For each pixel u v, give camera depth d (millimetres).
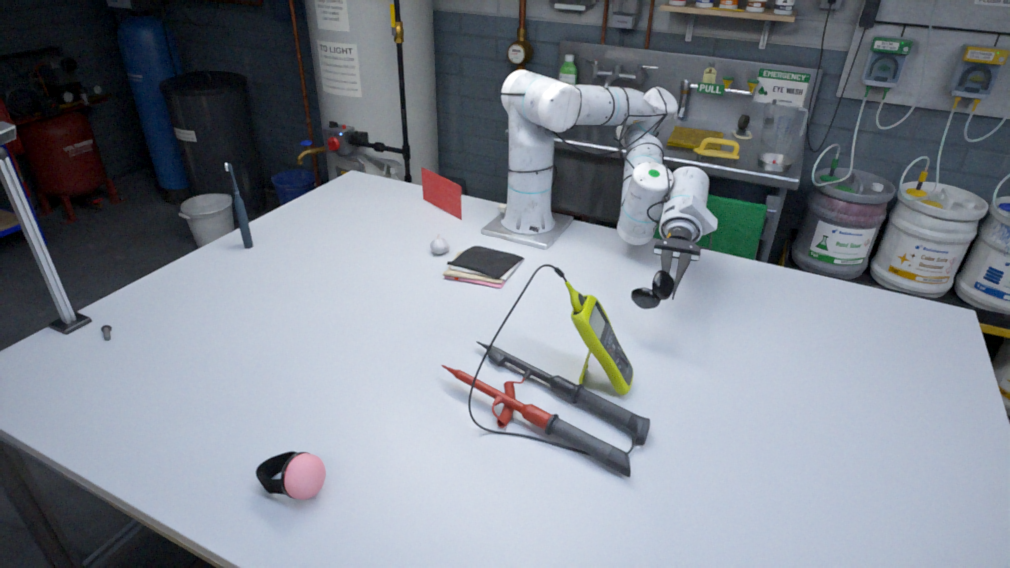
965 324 1425
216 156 3463
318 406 1146
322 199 1943
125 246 3423
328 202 1924
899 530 940
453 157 3366
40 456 1043
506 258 1609
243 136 3525
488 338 1339
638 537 921
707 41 2554
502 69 3000
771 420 1141
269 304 1431
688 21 2472
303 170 3773
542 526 934
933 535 933
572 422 1126
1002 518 961
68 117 3511
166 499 959
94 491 1032
